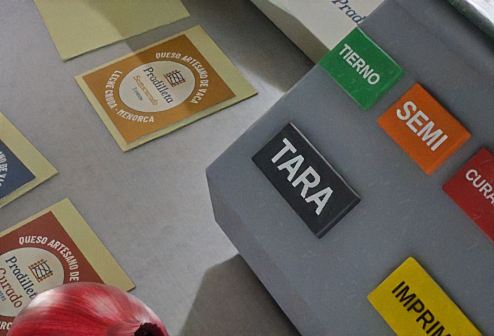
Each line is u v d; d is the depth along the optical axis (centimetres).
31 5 74.9
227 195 54.0
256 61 68.3
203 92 66.6
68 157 64.2
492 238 45.7
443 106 50.1
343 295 48.4
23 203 62.1
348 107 52.7
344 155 51.6
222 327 54.8
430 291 46.0
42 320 47.0
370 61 52.8
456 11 51.2
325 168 51.4
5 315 56.4
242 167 54.3
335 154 51.9
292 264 50.5
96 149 64.5
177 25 71.6
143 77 68.1
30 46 71.8
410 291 46.5
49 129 66.1
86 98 67.6
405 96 50.9
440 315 45.3
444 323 45.1
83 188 62.4
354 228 49.6
